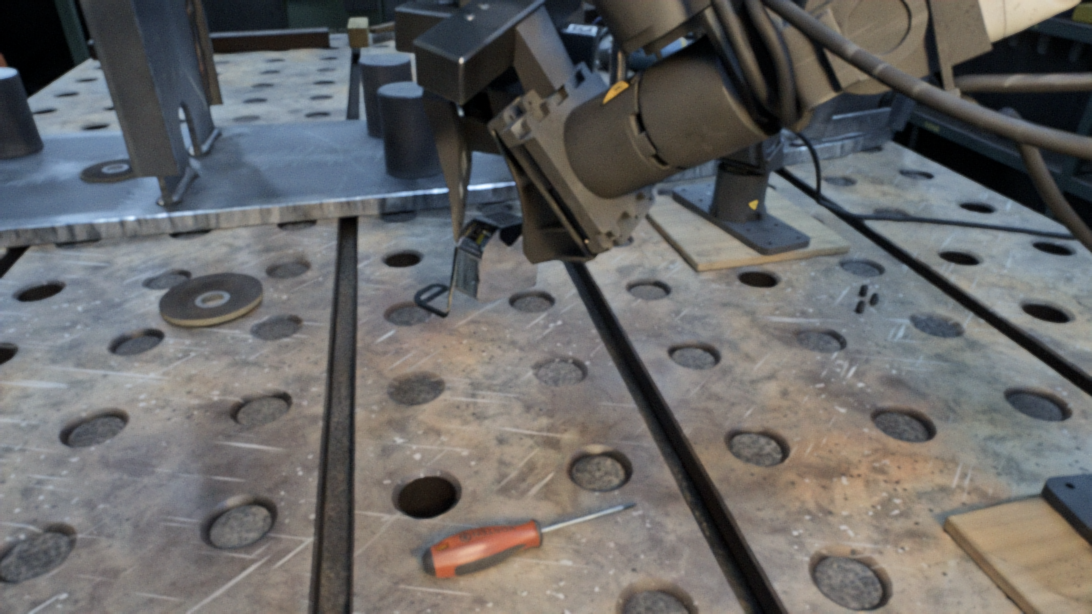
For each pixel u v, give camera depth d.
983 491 0.515
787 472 0.531
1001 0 0.276
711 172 1.060
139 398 0.606
